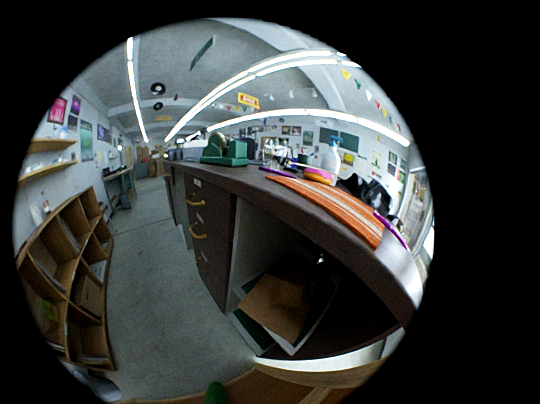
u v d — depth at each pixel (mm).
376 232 67
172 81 1020
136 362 313
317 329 243
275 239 439
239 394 147
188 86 1338
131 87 584
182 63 547
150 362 354
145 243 1337
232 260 367
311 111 1353
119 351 326
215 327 660
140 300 750
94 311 406
